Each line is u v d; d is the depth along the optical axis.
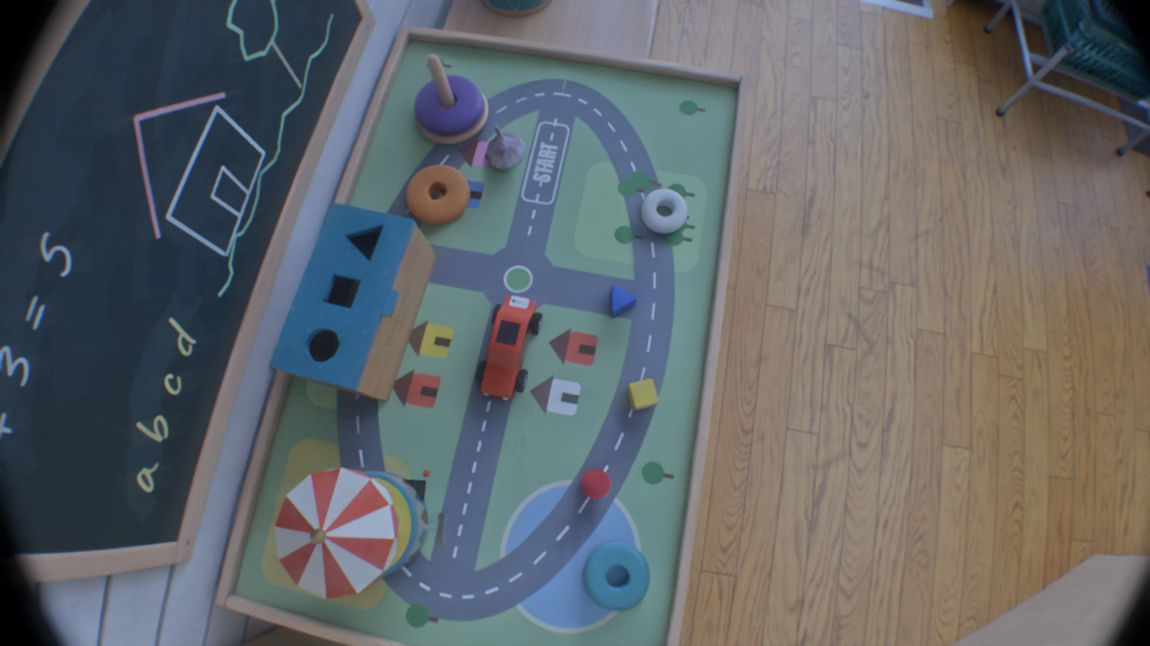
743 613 1.088
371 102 0.839
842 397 1.212
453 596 0.642
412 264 0.680
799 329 1.255
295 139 0.647
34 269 0.339
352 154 0.786
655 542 0.661
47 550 0.366
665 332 0.734
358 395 0.708
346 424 0.697
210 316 0.554
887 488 1.157
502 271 0.757
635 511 0.671
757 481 1.162
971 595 1.091
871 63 1.472
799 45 1.484
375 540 0.522
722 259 0.744
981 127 1.421
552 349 0.726
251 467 0.662
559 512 0.670
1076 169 1.393
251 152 0.571
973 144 1.404
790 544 1.126
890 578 1.104
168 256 0.480
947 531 1.130
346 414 0.701
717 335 0.714
